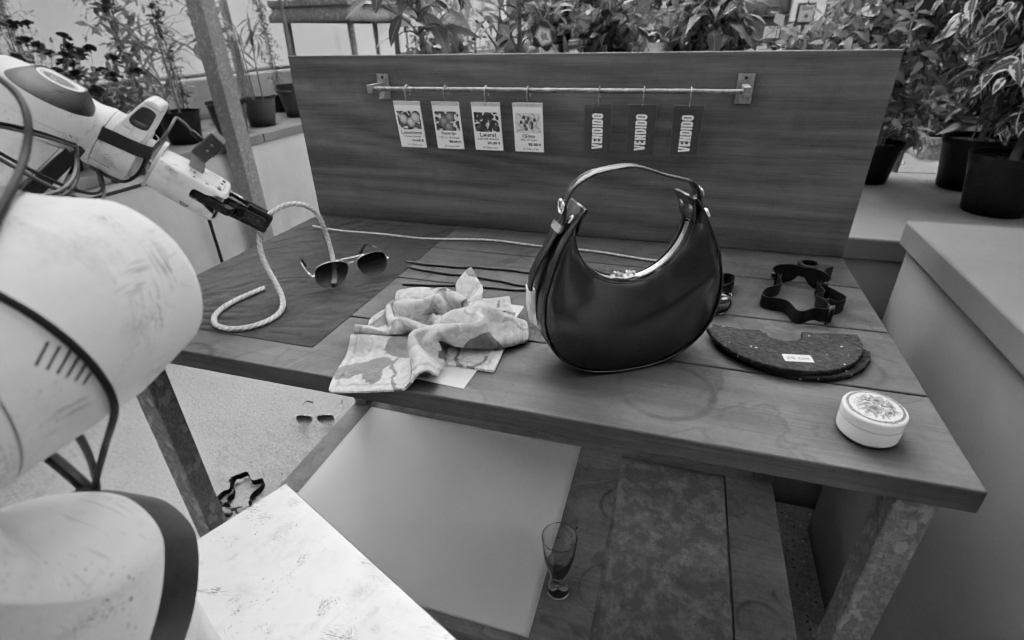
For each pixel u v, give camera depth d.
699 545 1.104
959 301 0.804
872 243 1.108
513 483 1.266
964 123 1.390
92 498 0.288
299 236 1.186
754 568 1.057
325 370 0.713
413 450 1.373
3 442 0.202
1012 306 0.707
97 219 0.256
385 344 0.746
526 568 1.065
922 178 1.518
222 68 2.517
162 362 0.276
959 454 0.551
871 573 0.615
